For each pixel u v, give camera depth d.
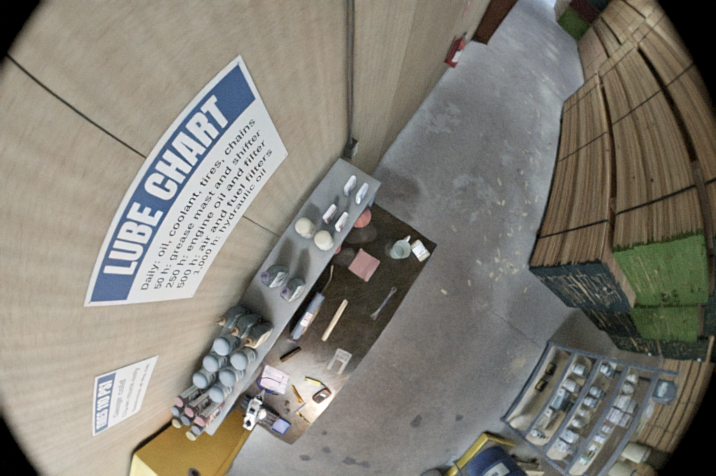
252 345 0.829
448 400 2.048
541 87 2.759
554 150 2.533
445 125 2.544
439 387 2.078
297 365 1.334
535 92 2.723
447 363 2.121
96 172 0.203
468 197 2.397
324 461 1.924
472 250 2.306
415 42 1.011
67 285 0.199
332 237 1.070
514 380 2.054
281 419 1.249
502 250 2.304
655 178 0.647
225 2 0.207
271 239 1.063
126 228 0.309
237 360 0.857
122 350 0.397
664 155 0.515
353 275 1.424
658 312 0.747
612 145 1.337
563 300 2.071
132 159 0.260
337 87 0.722
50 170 0.118
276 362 1.336
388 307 1.392
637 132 0.861
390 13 0.605
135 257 0.360
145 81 0.200
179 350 0.731
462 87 2.662
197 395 0.895
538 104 2.676
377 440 1.978
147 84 0.207
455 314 2.204
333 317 1.384
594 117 1.656
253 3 0.248
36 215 0.112
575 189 1.824
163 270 0.469
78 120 0.132
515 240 2.321
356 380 2.106
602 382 1.123
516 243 2.315
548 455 1.025
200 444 0.903
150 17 0.131
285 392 1.302
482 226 2.346
